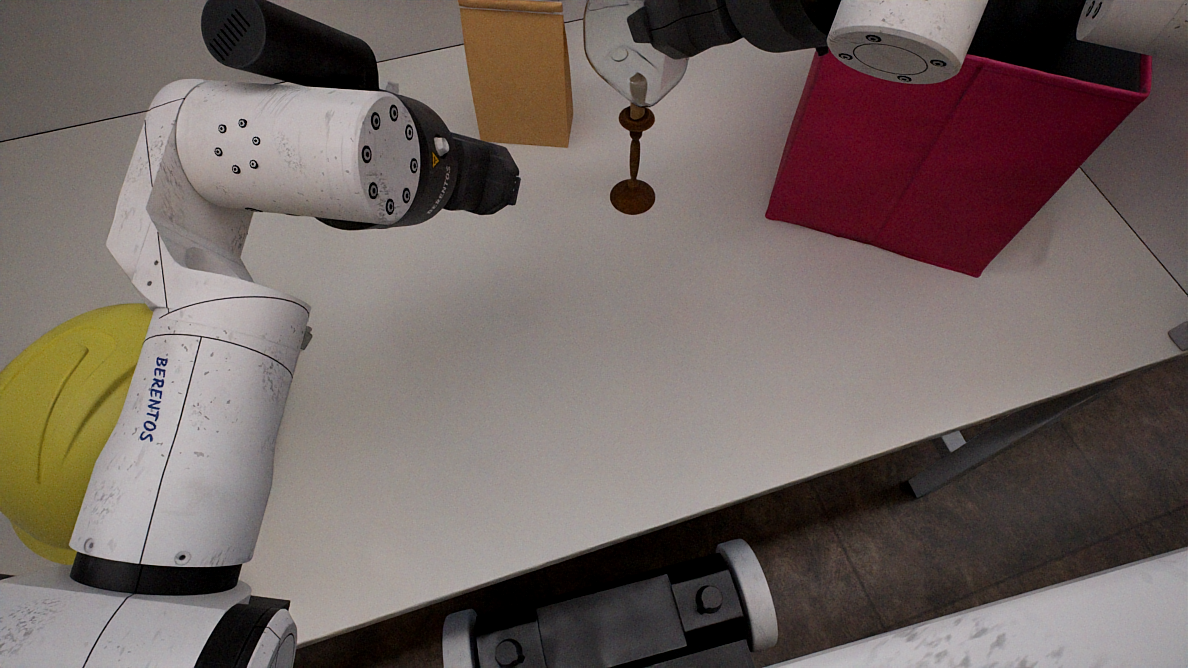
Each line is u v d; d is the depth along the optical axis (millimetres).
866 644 72
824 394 727
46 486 537
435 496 675
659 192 856
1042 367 743
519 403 722
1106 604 70
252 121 310
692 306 778
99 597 259
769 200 825
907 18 290
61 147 890
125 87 884
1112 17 284
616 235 825
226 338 294
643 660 1113
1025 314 774
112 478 275
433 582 637
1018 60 819
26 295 784
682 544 1383
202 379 288
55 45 813
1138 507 1419
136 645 244
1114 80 616
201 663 246
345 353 750
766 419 714
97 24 807
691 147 892
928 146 664
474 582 637
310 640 615
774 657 1285
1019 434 1055
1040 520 1406
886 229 782
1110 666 62
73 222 833
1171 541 1387
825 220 803
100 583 268
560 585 1345
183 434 282
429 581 638
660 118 916
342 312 774
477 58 791
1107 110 569
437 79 951
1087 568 1362
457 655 1107
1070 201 850
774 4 371
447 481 682
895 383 733
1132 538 1389
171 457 278
